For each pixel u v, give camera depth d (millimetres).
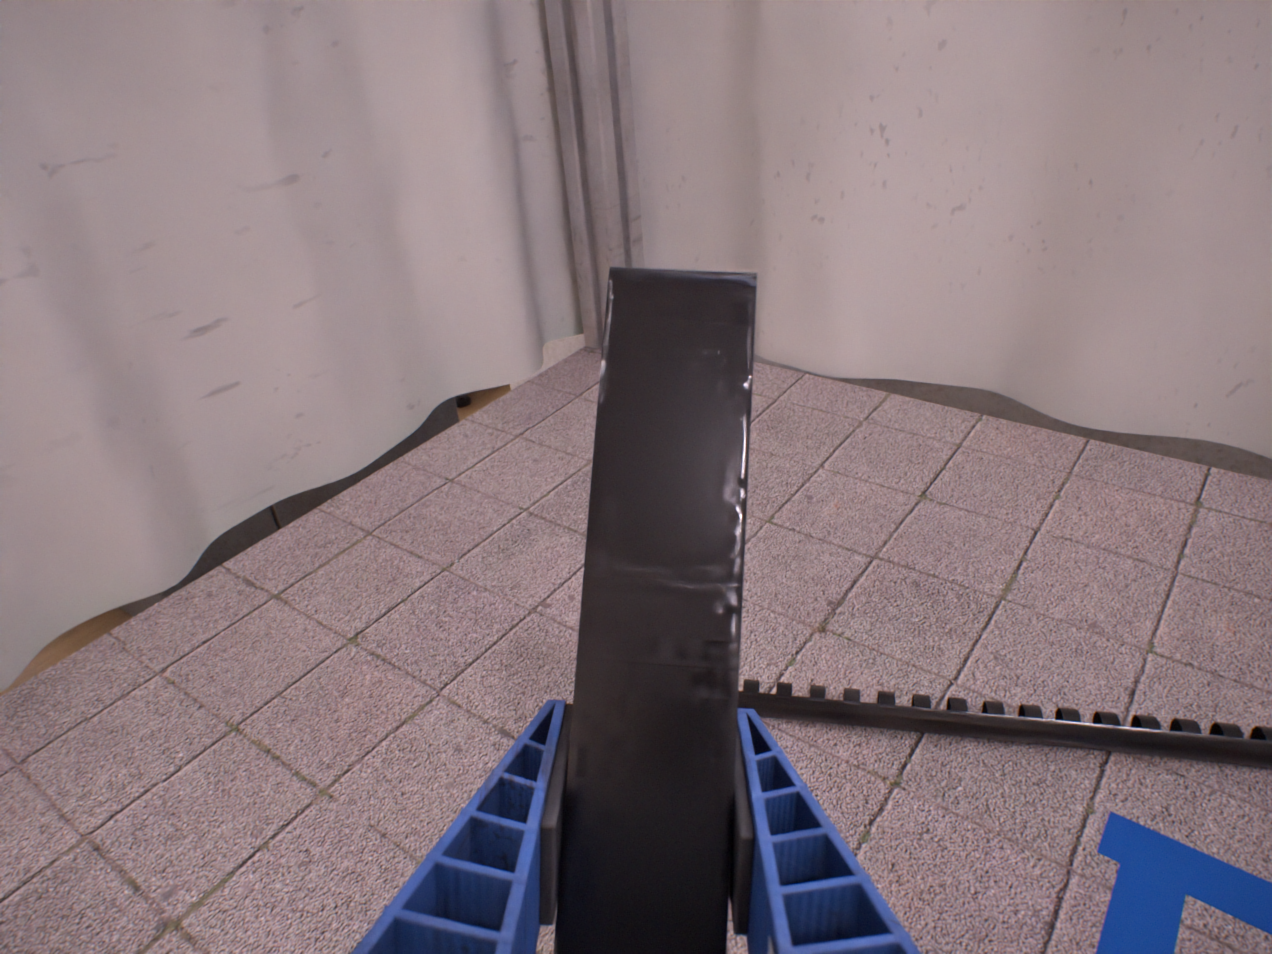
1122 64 474
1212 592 434
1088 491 510
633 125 645
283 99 484
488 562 495
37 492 438
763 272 652
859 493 525
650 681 129
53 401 426
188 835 359
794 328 654
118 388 455
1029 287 566
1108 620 422
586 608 132
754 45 582
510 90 631
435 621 456
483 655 432
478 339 656
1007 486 520
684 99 647
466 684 417
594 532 134
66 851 357
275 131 481
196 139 455
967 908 310
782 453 569
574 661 424
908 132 551
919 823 339
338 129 524
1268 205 468
